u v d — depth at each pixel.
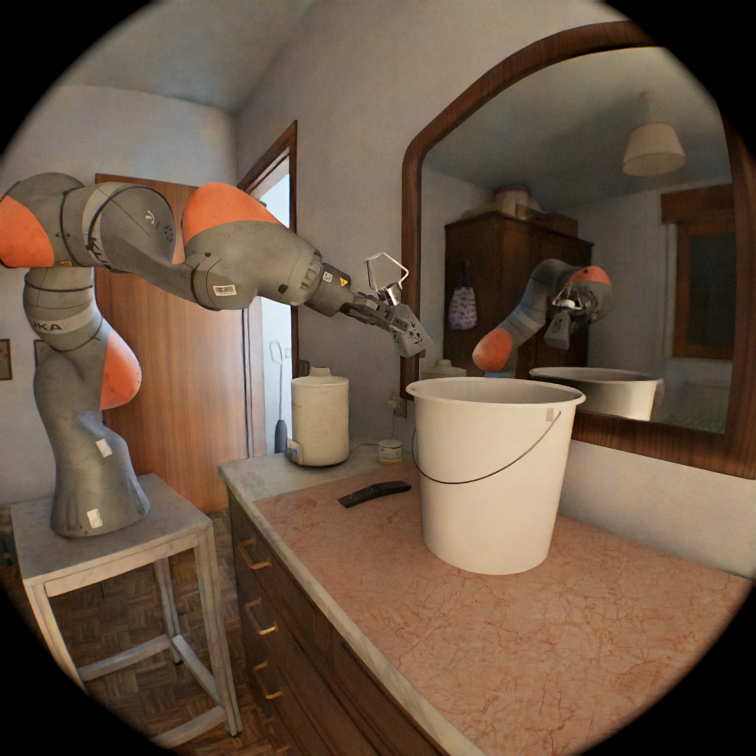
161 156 2.192
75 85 1.820
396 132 1.086
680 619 0.404
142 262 0.487
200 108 2.282
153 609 1.520
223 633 0.938
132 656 1.107
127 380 0.848
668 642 0.370
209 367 2.364
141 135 2.107
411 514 0.725
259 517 0.710
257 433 2.601
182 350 2.256
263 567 0.779
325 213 1.473
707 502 0.525
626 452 0.632
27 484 1.931
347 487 0.849
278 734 0.853
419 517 0.713
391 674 0.368
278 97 1.827
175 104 2.191
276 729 0.861
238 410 2.502
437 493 0.560
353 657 0.468
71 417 0.801
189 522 0.887
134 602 1.549
